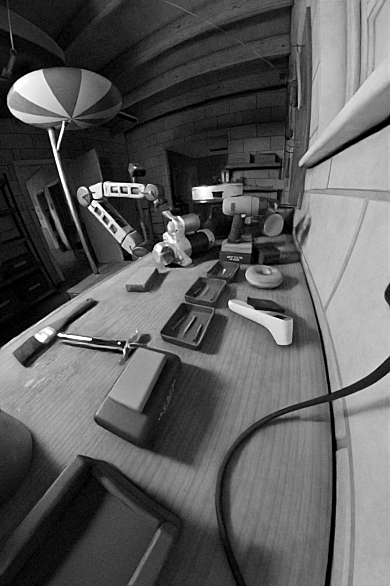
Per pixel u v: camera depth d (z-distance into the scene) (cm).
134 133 280.3
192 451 13.8
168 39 77.8
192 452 13.7
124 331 30.7
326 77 28.0
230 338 27.6
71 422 15.9
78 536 5.4
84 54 83.2
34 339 27.0
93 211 75.8
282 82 129.6
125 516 7.2
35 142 159.1
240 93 178.5
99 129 237.7
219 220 70.4
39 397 18.2
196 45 95.1
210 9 55.8
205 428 15.9
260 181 242.1
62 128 61.3
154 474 11.9
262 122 191.8
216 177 69.3
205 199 66.5
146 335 29.6
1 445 8.8
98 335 30.0
